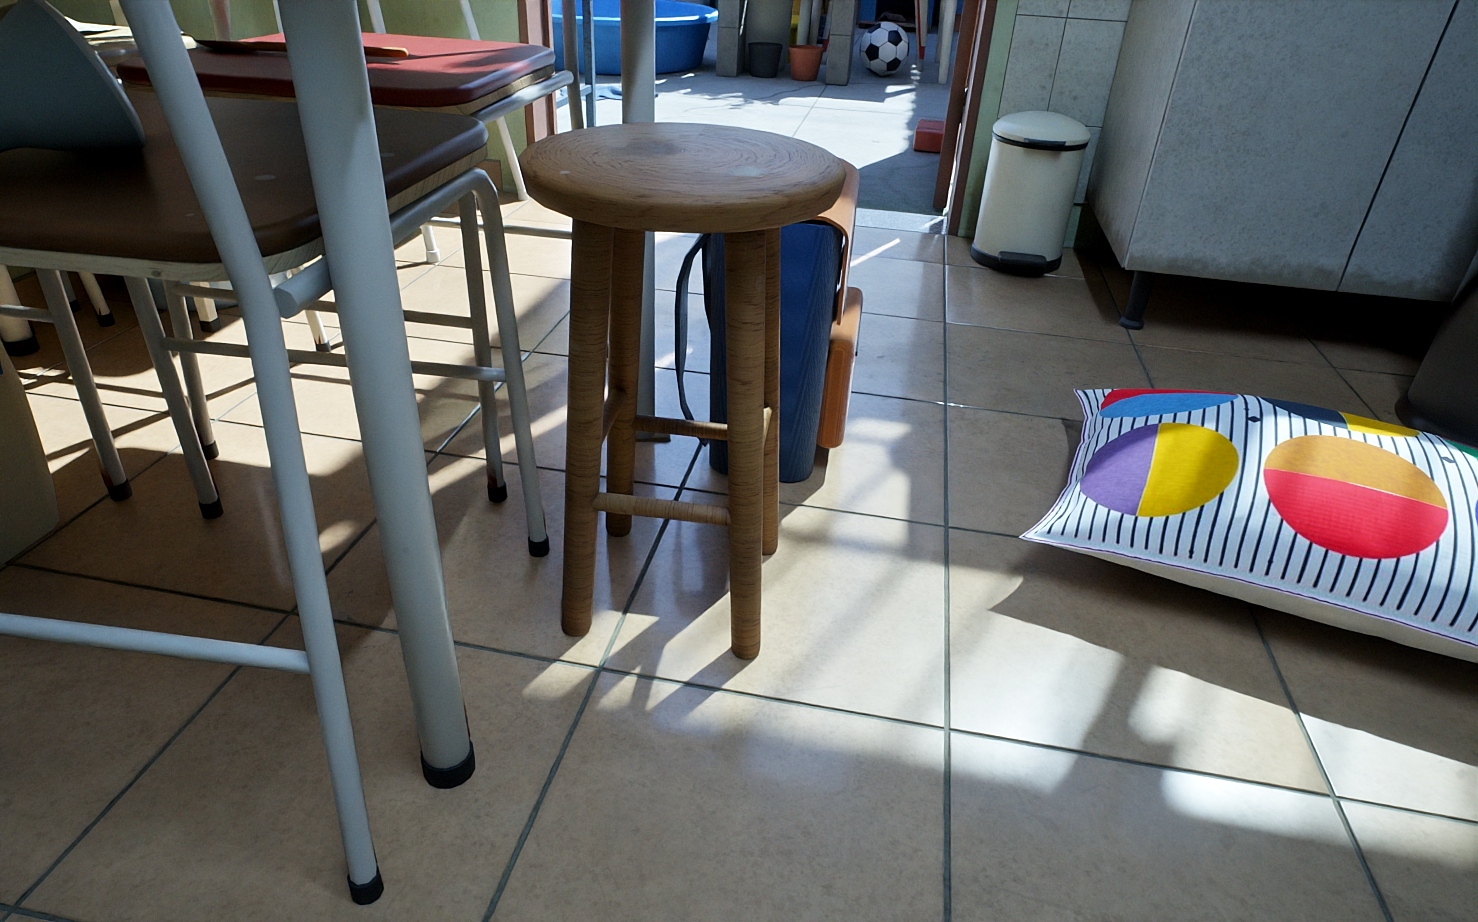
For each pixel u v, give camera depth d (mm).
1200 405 1070
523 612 947
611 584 991
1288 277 1524
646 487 1157
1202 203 1495
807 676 885
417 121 760
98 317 1490
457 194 717
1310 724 857
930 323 1653
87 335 1469
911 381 1447
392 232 619
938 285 1823
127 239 500
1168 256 1547
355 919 657
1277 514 915
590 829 730
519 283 1739
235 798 740
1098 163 1901
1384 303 1847
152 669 857
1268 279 1530
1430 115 1373
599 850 714
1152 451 1011
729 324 746
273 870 687
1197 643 947
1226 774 802
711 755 798
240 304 486
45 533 1021
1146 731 841
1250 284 1912
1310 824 761
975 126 1982
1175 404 1088
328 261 532
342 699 599
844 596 990
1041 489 1190
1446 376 1320
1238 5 1349
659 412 1326
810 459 1171
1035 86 1912
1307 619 988
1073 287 1848
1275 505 919
